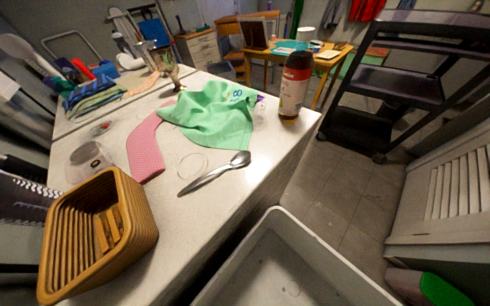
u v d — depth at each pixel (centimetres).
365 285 25.3
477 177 64.0
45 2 112.3
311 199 114.2
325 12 207.1
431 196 82.1
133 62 77.7
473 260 46.1
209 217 22.6
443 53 60.2
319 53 123.5
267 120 36.8
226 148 31.8
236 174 27.3
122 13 150.1
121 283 18.1
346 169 127.7
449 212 65.5
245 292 45.6
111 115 48.6
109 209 24.5
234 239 40.5
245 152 29.6
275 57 142.5
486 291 48.2
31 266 23.2
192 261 20.2
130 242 15.4
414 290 61.4
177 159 31.5
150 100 52.4
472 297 55.0
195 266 23.3
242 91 44.0
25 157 42.6
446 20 62.3
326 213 106.2
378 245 89.7
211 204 24.0
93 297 17.2
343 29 213.1
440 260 56.2
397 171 120.7
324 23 214.7
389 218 98.7
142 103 51.6
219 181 26.7
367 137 125.2
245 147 31.2
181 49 208.3
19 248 26.5
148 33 171.6
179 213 23.5
